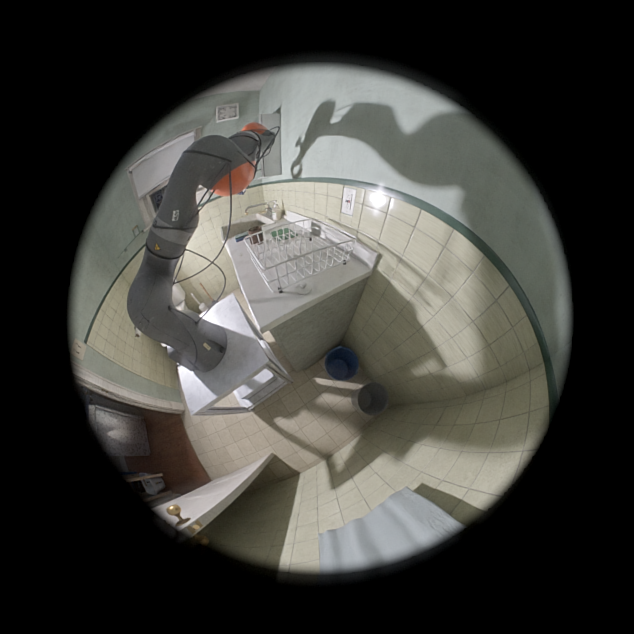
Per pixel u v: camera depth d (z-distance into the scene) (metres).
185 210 0.133
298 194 0.617
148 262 0.138
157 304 0.175
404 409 0.697
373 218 0.390
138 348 0.446
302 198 0.615
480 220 0.108
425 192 0.194
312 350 0.825
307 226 0.713
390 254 0.423
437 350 0.411
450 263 0.252
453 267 0.249
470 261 0.192
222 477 0.393
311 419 0.892
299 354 0.733
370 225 0.419
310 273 0.450
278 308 0.393
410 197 0.236
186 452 0.445
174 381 0.819
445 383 0.406
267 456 0.612
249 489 0.421
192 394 0.357
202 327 0.385
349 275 0.489
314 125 0.187
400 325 0.546
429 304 0.379
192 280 1.097
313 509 0.187
